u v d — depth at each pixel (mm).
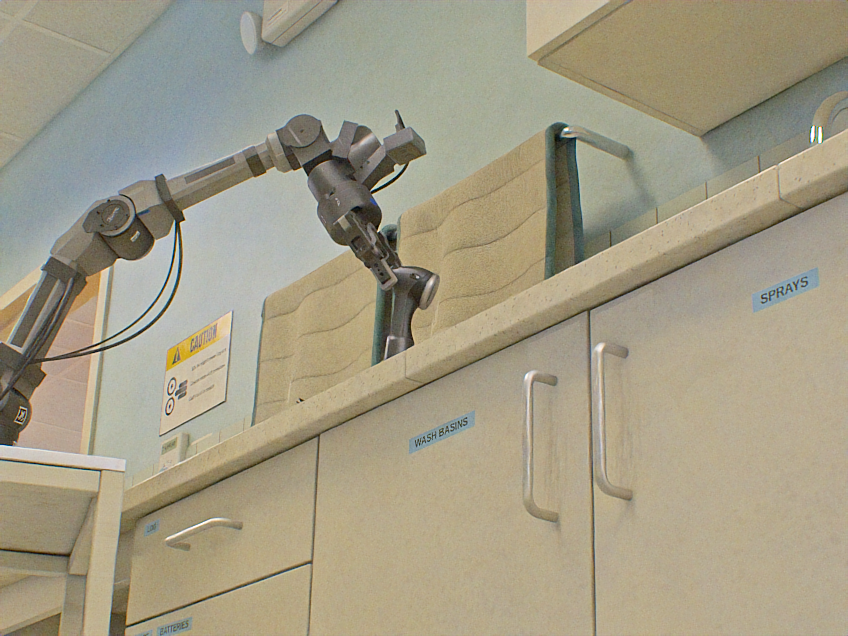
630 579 1278
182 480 1941
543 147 2351
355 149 2039
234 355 3317
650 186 2335
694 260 1319
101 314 3960
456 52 2892
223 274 3463
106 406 3812
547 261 2258
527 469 1368
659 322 1330
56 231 4431
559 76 2602
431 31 2988
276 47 3542
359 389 1653
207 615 1851
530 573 1384
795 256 1220
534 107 2638
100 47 4348
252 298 3317
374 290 2640
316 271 2831
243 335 3307
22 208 4733
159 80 4080
